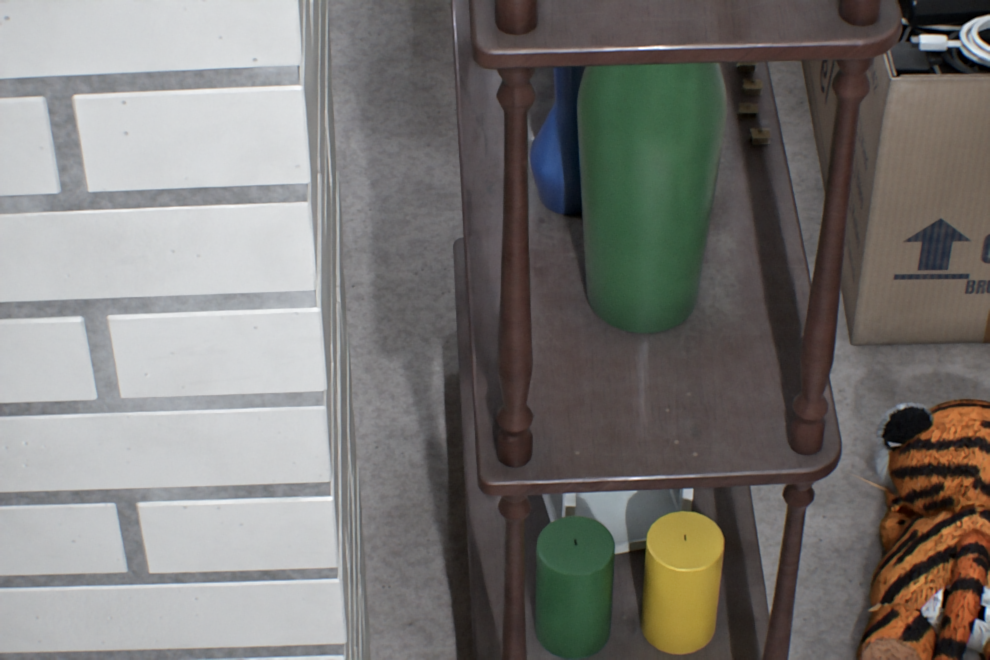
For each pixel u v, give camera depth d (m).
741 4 1.519
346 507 1.627
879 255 2.518
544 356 1.861
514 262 1.642
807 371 1.731
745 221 1.964
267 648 1.493
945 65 2.521
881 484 2.478
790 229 1.957
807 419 1.762
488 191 1.990
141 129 1.190
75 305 1.276
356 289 2.678
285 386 1.324
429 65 2.943
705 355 1.861
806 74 2.901
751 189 1.990
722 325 1.883
